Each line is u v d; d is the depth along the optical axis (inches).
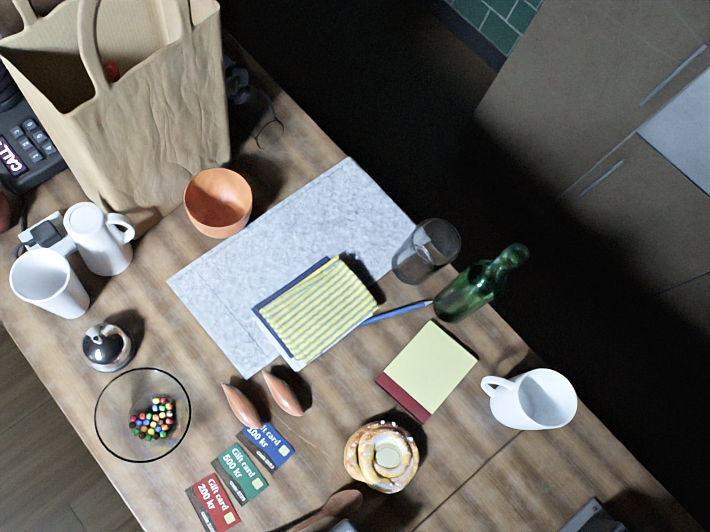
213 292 26.50
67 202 27.90
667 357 65.35
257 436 24.55
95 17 15.40
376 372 25.79
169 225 27.74
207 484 23.81
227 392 24.31
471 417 25.31
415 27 79.91
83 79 22.10
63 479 58.14
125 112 19.44
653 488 24.64
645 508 24.35
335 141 73.07
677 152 46.53
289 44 77.91
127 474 23.86
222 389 25.22
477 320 26.83
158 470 23.97
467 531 23.72
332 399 25.29
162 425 24.17
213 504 23.56
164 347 25.72
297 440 24.63
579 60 48.56
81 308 25.21
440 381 25.46
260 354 25.63
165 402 24.50
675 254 52.96
